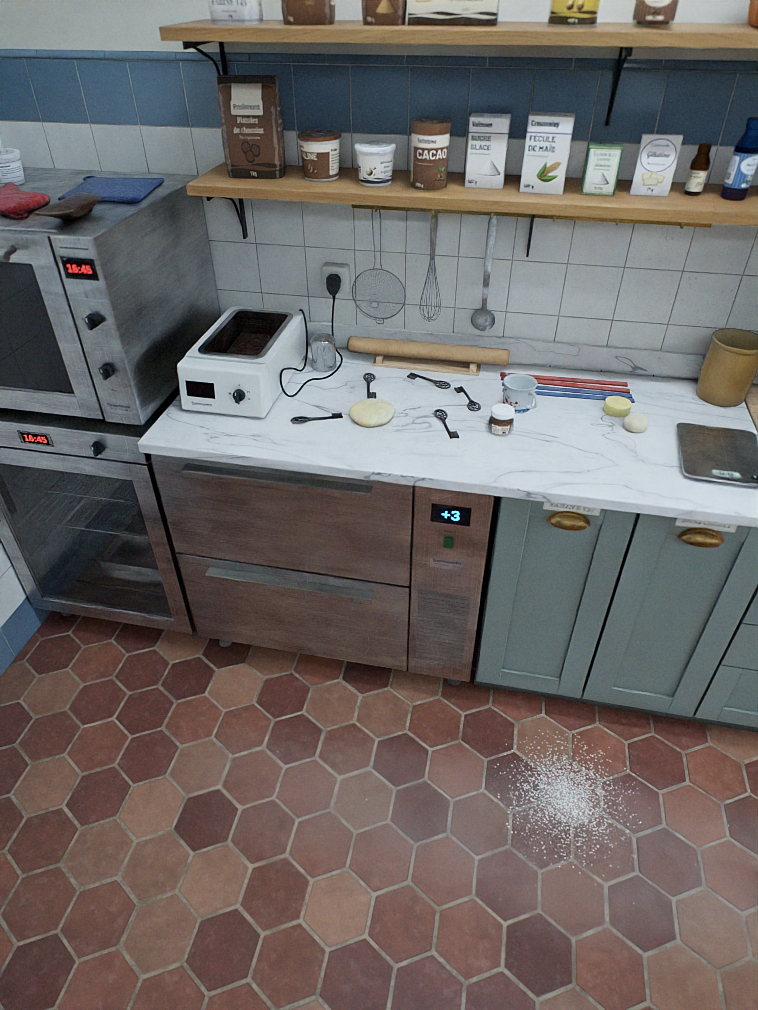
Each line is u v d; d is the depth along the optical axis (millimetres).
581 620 1819
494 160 1577
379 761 1990
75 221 1548
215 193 1660
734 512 1475
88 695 2175
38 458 1871
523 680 2025
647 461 1627
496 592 1820
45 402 1770
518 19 1534
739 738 2042
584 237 1787
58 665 2269
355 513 1739
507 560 1741
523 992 1542
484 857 1776
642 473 1589
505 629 1903
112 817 1865
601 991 1543
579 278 1856
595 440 1699
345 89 1689
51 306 1581
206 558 1971
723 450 1630
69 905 1691
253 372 1711
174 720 2102
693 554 1616
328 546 1834
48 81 1823
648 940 1623
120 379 1672
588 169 1534
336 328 2076
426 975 1569
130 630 2386
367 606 1953
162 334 1792
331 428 1750
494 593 1824
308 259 1982
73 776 1959
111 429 1780
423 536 1740
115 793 1917
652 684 1930
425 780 1944
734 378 1759
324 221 1903
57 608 2307
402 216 1851
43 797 1910
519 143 1683
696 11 1461
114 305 1560
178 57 1719
